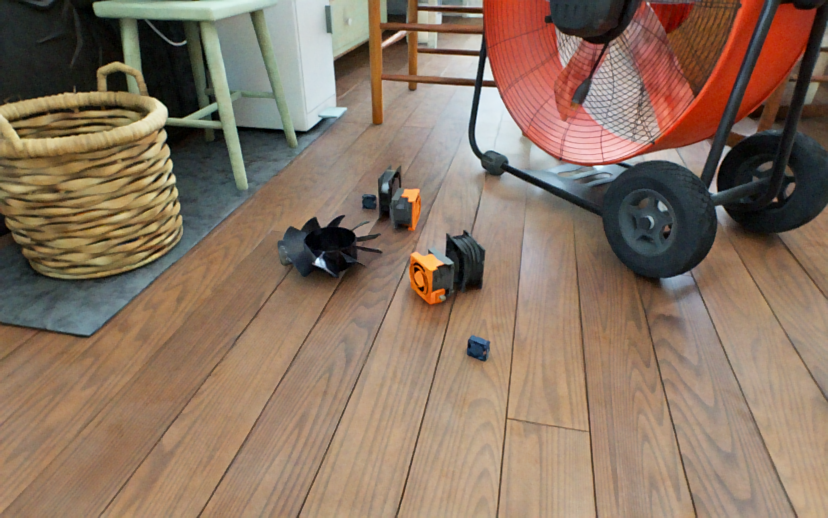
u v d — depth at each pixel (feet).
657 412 2.286
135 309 2.908
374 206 3.956
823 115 5.859
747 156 3.548
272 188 4.292
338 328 2.772
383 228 3.711
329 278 3.172
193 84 5.421
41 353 2.606
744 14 2.576
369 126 5.682
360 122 5.803
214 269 3.256
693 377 2.466
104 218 2.972
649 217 3.013
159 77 4.831
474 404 2.323
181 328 2.768
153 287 3.092
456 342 2.676
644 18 3.411
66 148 2.672
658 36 3.326
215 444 2.139
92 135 2.736
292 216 3.869
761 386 2.417
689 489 1.976
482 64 4.462
